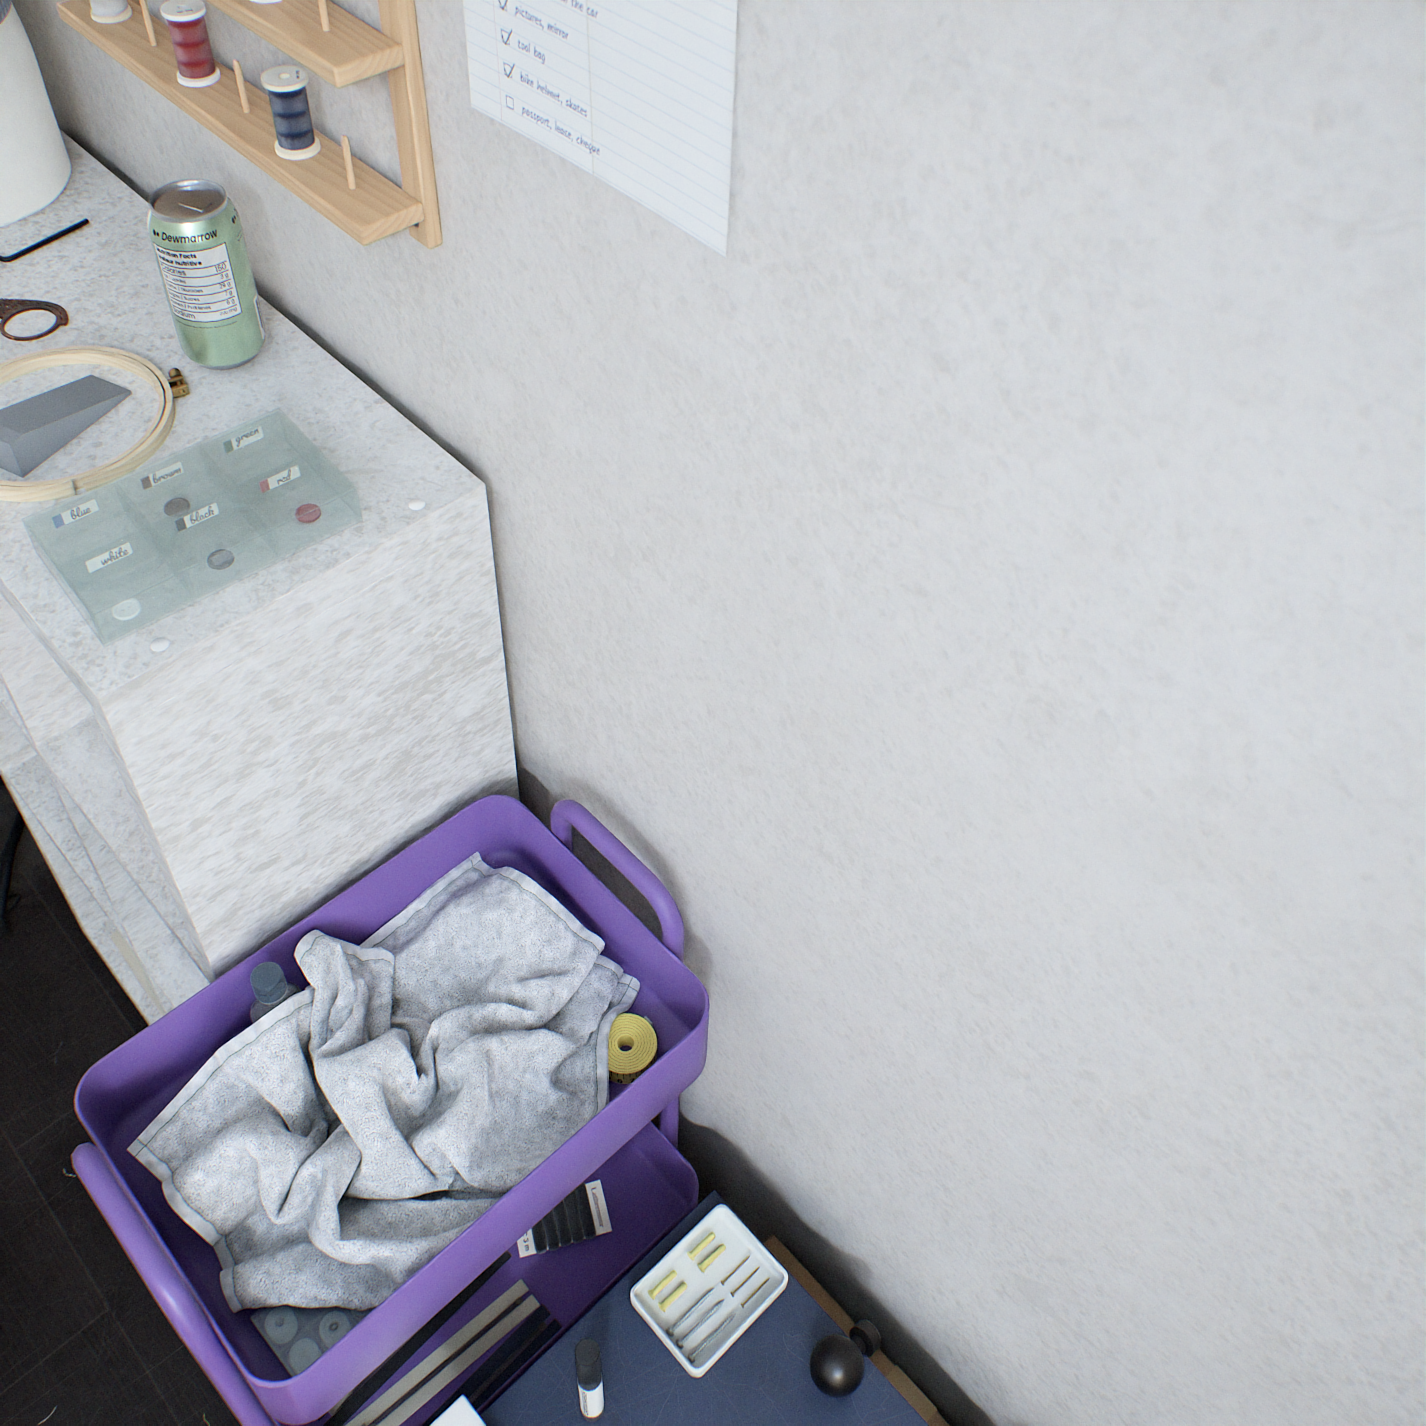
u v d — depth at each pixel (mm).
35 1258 1656
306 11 826
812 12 578
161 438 995
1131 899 699
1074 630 637
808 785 884
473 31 758
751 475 768
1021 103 523
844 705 809
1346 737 551
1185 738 617
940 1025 905
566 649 1058
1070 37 495
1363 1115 648
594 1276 1280
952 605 693
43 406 990
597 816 1171
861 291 635
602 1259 1290
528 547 1022
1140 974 722
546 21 709
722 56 626
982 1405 1159
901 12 544
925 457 656
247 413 1023
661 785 1047
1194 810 635
